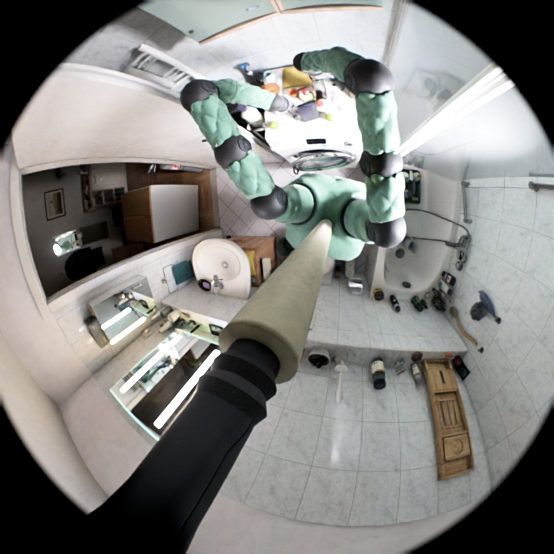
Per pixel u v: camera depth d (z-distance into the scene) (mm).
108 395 598
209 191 2002
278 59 542
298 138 820
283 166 1624
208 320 1200
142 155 856
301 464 451
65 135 208
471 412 387
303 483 371
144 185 2324
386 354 834
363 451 459
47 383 319
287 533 171
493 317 471
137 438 447
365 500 251
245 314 96
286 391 810
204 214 2160
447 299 941
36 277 362
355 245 633
